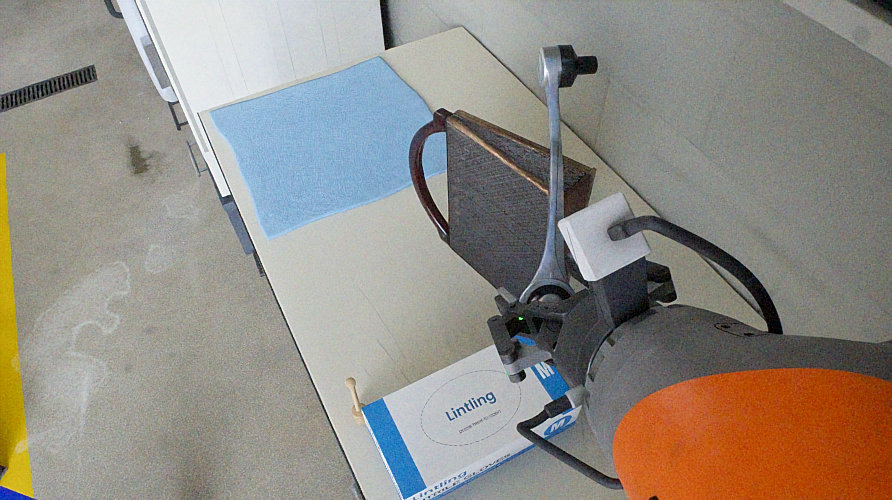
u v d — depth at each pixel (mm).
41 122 2560
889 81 570
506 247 806
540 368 745
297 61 1640
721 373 236
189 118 1599
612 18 907
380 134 1123
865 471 171
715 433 212
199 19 1426
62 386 1755
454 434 695
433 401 722
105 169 2352
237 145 1114
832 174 671
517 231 761
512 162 693
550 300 482
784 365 220
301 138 1123
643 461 245
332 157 1087
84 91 2692
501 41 1240
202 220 2163
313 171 1066
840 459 176
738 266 270
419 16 1575
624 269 311
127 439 1648
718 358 246
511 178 710
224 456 1614
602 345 319
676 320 293
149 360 1806
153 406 1710
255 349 1822
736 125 772
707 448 210
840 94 624
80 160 2392
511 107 1169
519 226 751
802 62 651
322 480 1568
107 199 2246
